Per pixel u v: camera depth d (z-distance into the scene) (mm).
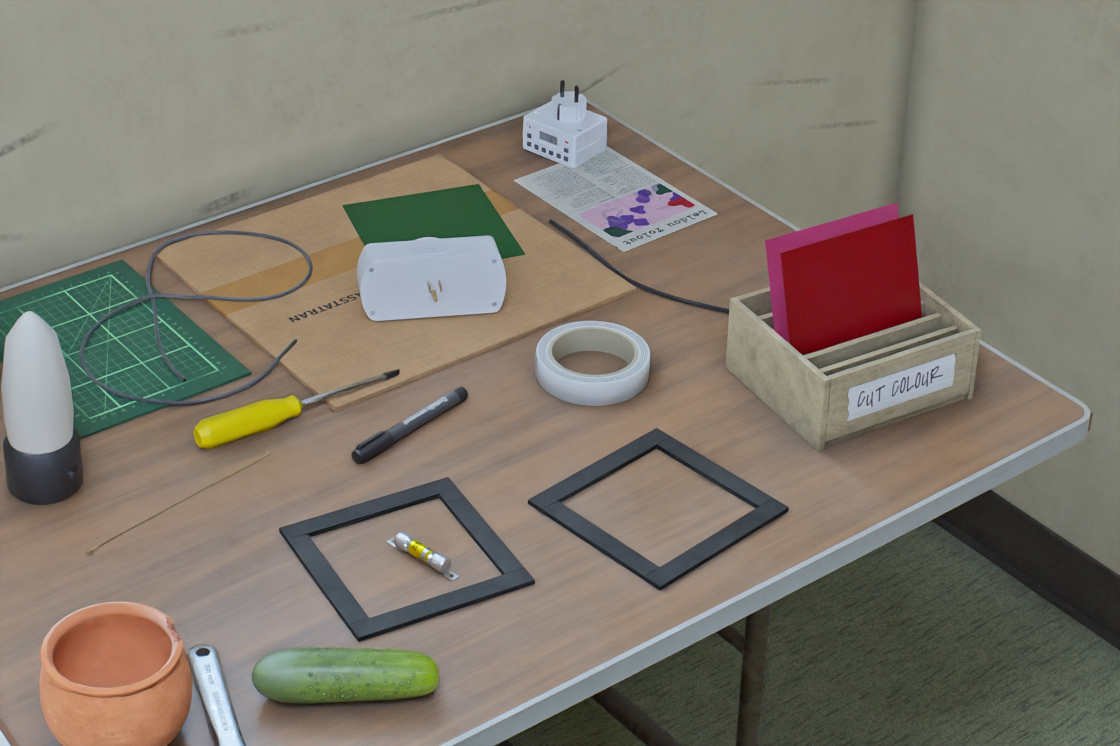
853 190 3096
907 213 3155
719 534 1997
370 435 2108
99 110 2293
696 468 2078
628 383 2163
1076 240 2924
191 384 2160
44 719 1772
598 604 1918
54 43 2230
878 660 3020
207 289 2297
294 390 2163
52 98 2253
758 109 2913
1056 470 3065
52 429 1971
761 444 2120
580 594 1928
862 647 3041
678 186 2518
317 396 2132
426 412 2122
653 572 1950
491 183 2508
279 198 2463
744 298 2190
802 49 2921
